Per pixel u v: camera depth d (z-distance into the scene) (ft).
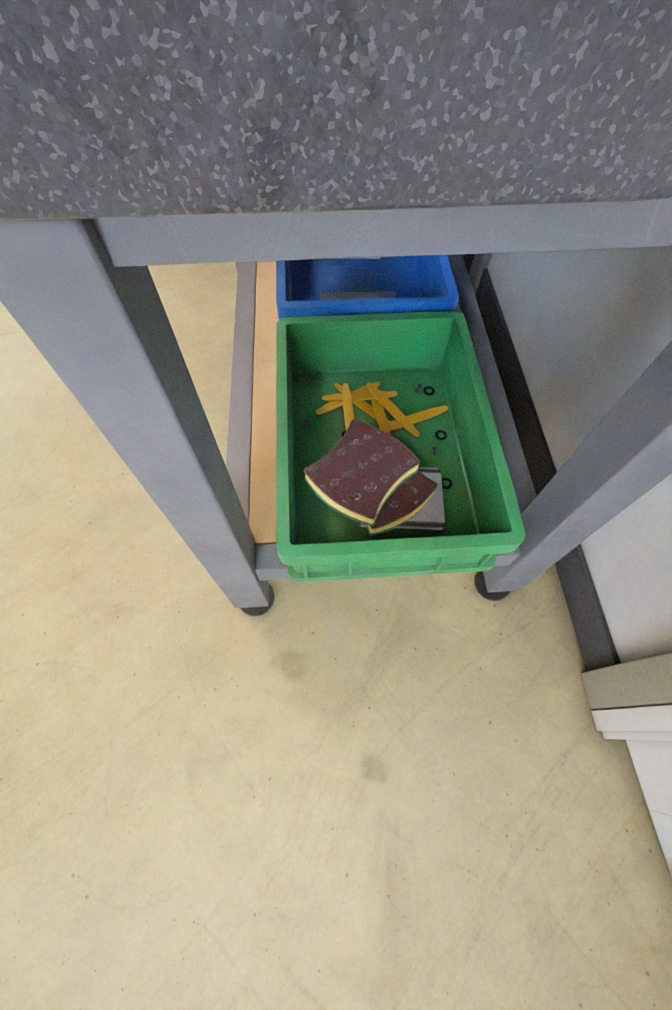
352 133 0.256
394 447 2.014
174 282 4.025
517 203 0.299
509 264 3.265
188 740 2.363
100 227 0.668
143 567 2.798
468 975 1.962
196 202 0.283
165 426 1.047
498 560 2.177
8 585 2.741
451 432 2.377
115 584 2.748
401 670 2.530
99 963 1.975
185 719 2.409
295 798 2.248
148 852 2.147
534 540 1.973
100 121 0.245
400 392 2.500
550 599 2.718
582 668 2.537
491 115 0.253
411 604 2.702
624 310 2.100
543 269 2.799
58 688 2.476
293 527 1.991
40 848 2.155
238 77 0.232
